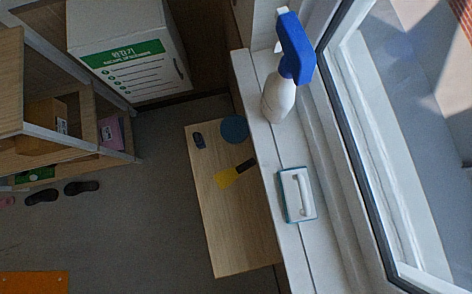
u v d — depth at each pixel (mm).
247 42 505
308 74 267
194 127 696
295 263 416
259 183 662
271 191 442
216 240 631
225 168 671
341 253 411
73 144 828
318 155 416
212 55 1101
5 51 642
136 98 953
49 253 1344
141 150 1475
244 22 484
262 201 652
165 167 1453
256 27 422
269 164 452
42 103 914
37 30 702
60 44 788
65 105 994
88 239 1363
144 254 1348
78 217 1389
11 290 1285
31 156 961
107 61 679
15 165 953
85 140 975
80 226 1378
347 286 404
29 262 1332
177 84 925
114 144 1276
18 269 1323
